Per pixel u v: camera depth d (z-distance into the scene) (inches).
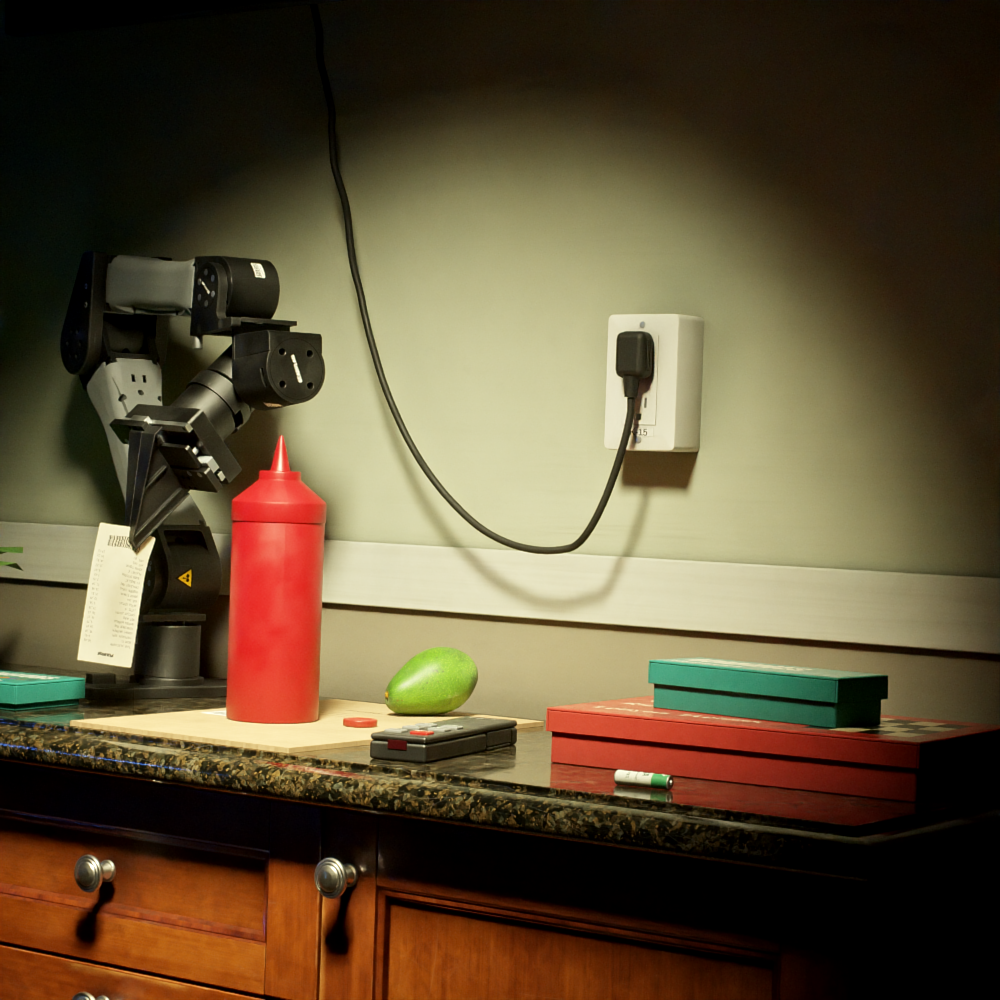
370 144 91.27
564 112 86.07
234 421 86.57
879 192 78.72
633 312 84.27
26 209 102.24
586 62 85.53
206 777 73.93
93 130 99.94
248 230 94.85
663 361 81.61
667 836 64.19
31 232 102.04
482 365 88.09
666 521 83.39
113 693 88.23
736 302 81.84
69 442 100.58
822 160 79.96
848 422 79.30
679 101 83.25
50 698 84.43
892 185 78.45
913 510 77.90
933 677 77.42
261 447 94.34
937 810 65.78
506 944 69.07
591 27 85.42
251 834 74.42
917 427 77.84
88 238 100.05
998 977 69.36
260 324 85.58
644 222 84.04
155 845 77.20
